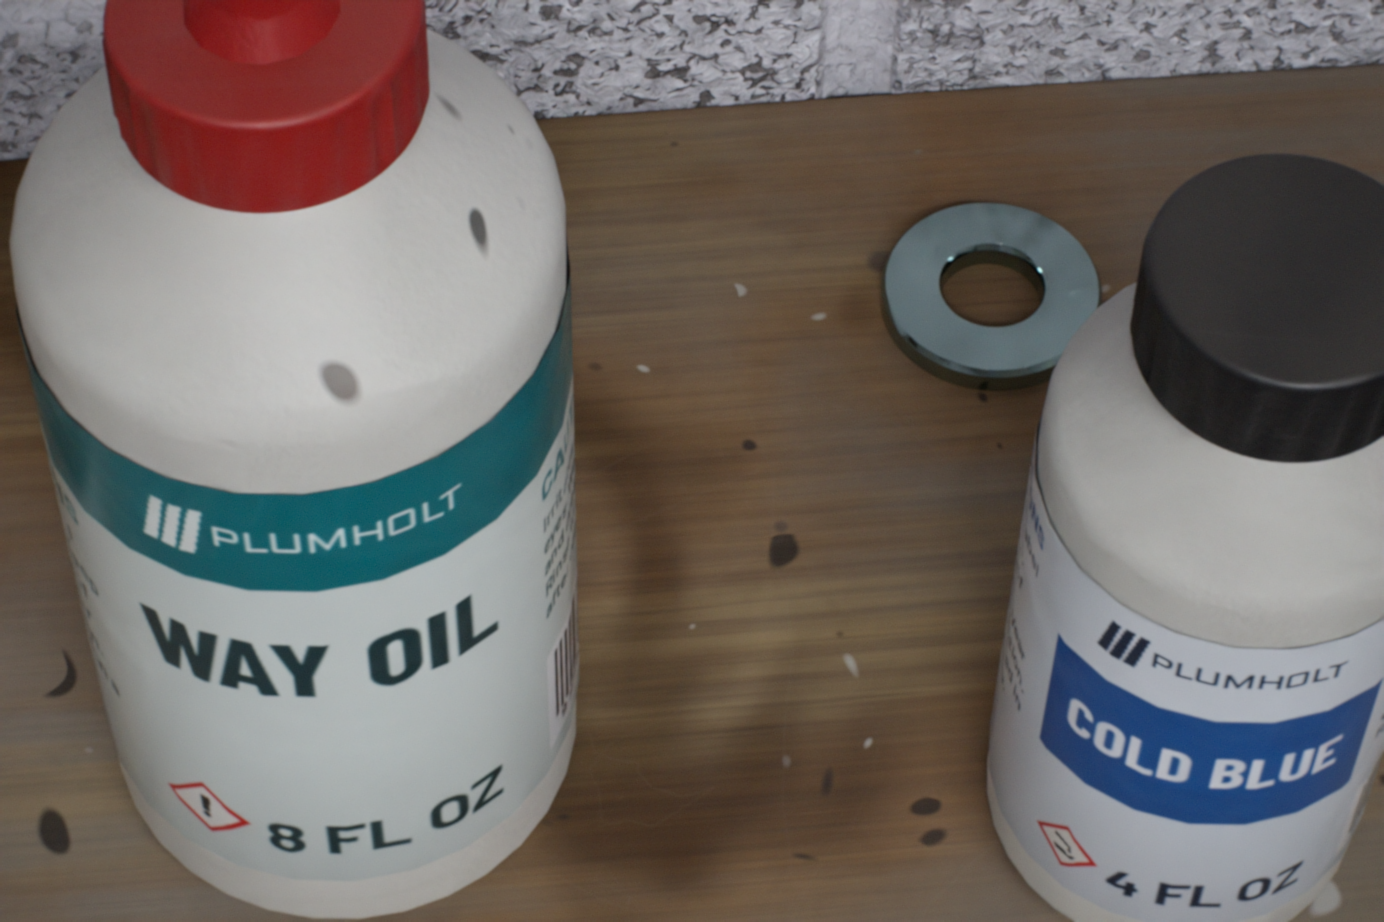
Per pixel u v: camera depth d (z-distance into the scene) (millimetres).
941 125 509
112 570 382
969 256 492
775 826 443
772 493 472
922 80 514
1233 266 358
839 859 440
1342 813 414
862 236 497
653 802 445
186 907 435
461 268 354
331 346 348
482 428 362
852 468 474
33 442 475
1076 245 492
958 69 513
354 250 349
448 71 366
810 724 452
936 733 451
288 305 347
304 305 348
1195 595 369
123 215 351
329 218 348
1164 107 512
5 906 434
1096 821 411
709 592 463
